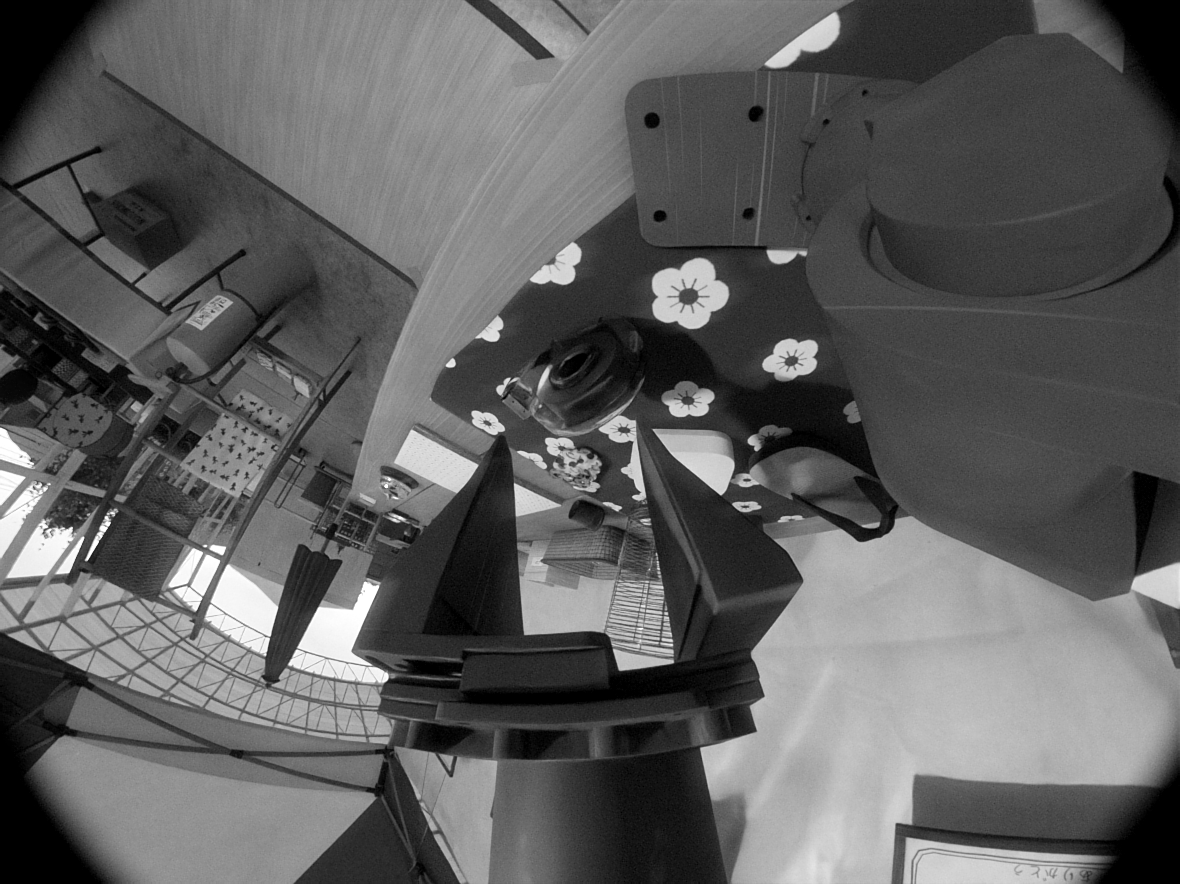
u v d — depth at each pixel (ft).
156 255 2.273
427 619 0.186
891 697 0.989
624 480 1.209
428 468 1.427
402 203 2.384
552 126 0.324
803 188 0.304
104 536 1.631
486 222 0.459
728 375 0.664
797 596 1.611
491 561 0.300
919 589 1.142
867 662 1.177
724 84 0.231
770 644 1.563
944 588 1.039
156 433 7.624
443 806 2.286
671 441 0.843
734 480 1.061
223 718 2.204
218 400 4.410
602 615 2.596
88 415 1.445
